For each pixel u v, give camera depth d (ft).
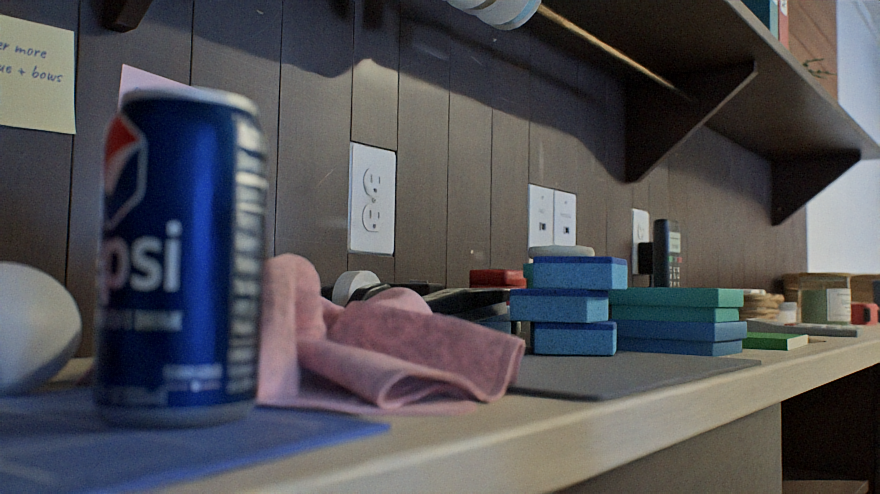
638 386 1.338
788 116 5.058
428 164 2.867
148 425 0.854
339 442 0.847
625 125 4.292
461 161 3.035
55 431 0.836
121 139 0.877
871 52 11.505
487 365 1.252
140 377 0.845
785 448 4.015
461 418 1.041
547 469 1.033
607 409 1.188
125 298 0.856
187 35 2.053
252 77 2.223
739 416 1.718
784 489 3.536
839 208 9.215
